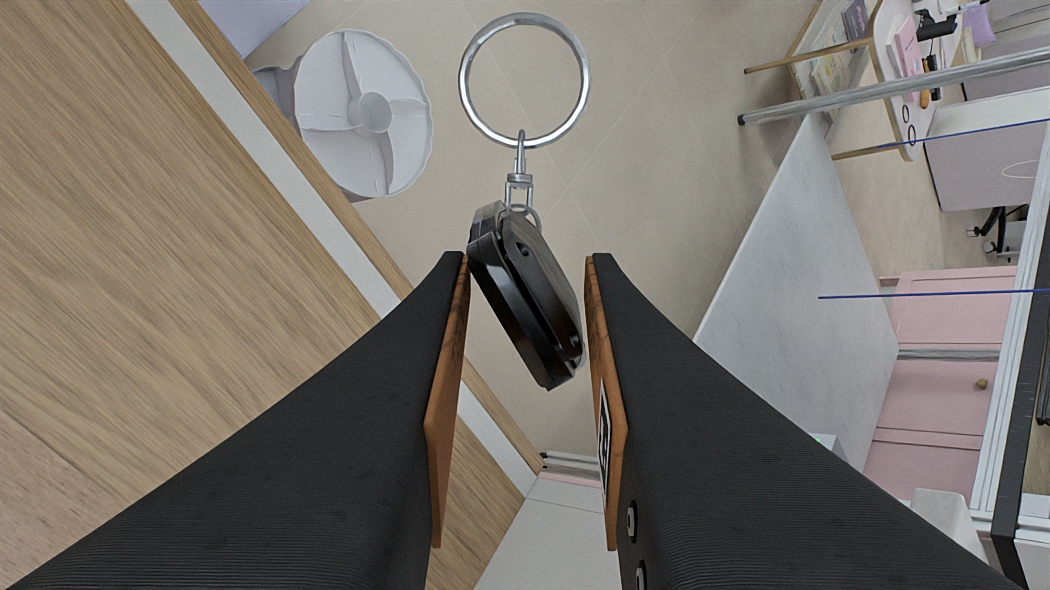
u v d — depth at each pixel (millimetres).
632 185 2038
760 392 2036
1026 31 4219
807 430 2243
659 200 2130
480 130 177
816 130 2361
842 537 69
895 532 70
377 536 70
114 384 383
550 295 123
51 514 359
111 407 381
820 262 2351
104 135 383
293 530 69
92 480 374
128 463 386
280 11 1135
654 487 77
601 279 128
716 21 2396
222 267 425
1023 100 3754
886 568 66
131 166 392
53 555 359
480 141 1634
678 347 104
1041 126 3552
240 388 430
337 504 73
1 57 353
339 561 66
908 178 3721
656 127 2131
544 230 1775
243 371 432
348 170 1047
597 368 113
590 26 1927
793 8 2816
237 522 70
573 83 1870
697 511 72
